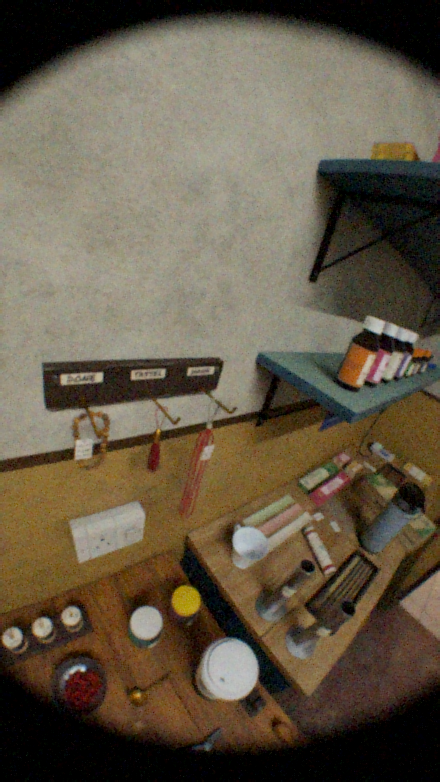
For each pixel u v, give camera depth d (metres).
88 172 0.193
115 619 0.445
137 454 0.402
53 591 0.434
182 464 0.487
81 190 0.197
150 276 0.281
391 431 1.377
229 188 0.280
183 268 0.300
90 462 0.352
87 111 0.164
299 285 0.441
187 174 0.245
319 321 0.535
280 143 0.283
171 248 0.279
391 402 0.455
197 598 0.469
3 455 0.264
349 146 0.347
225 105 0.223
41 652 0.338
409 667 0.958
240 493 0.718
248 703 0.353
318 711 0.770
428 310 1.053
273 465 0.760
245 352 0.441
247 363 0.458
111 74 0.155
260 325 0.431
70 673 0.324
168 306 0.314
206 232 0.294
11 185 0.162
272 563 0.619
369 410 0.371
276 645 0.439
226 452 0.561
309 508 0.828
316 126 0.296
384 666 0.966
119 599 0.485
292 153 0.300
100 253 0.237
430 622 1.203
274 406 0.590
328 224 0.404
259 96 0.234
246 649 0.343
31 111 0.140
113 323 0.281
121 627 0.435
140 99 0.180
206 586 0.617
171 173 0.235
